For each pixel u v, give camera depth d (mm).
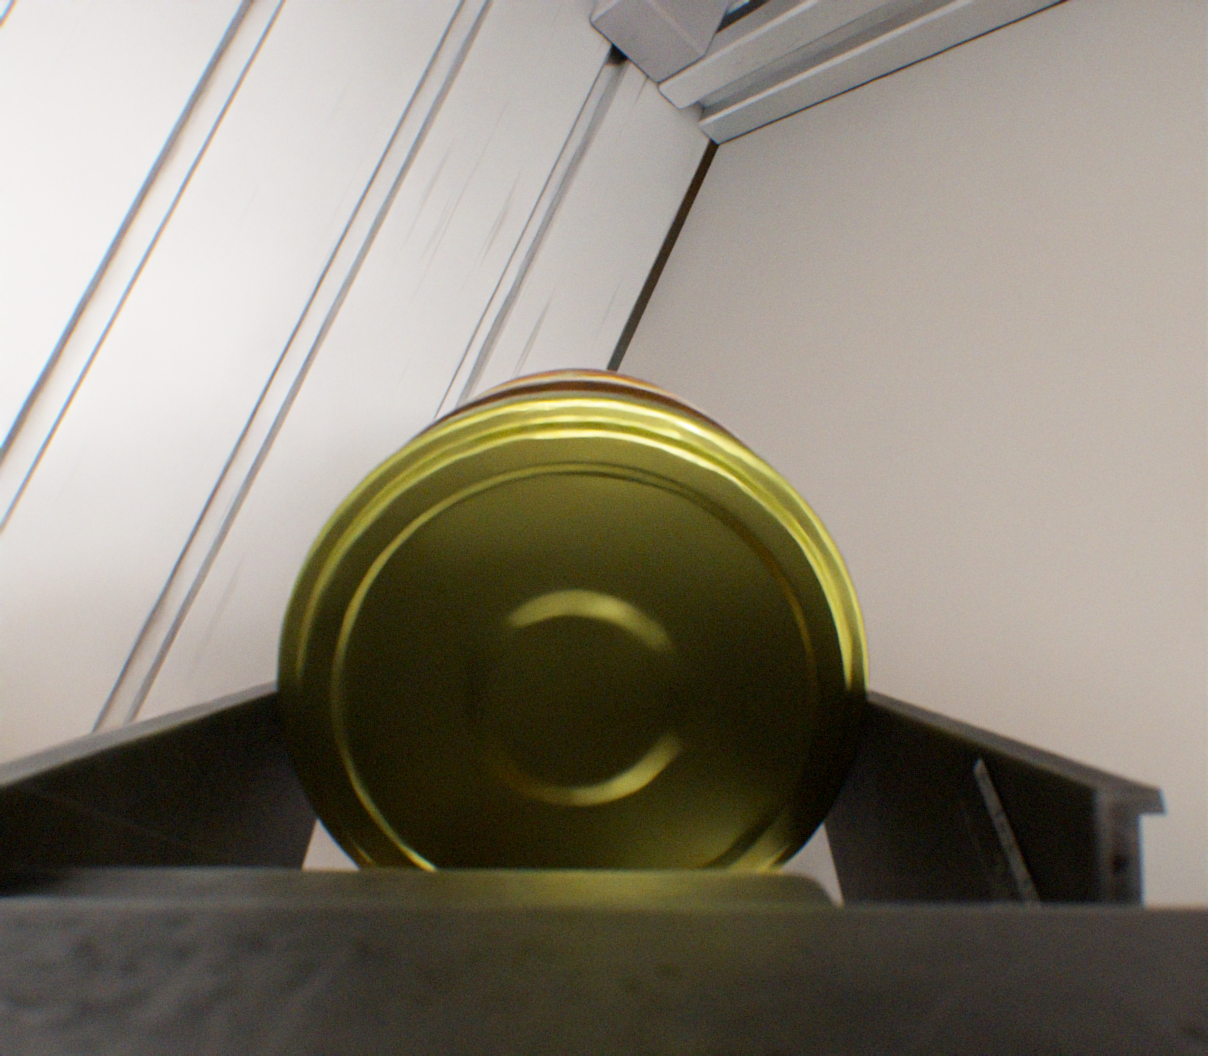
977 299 224
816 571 91
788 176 325
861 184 286
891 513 217
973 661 182
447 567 90
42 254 260
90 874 51
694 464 88
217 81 289
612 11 332
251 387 296
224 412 292
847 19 284
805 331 276
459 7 318
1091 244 203
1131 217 197
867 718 99
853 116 307
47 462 267
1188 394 169
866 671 96
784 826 98
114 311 273
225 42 280
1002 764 68
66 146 260
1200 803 140
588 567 91
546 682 93
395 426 324
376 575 90
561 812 97
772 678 95
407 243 318
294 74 291
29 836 53
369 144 306
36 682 273
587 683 93
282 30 287
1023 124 237
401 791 96
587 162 352
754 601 93
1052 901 60
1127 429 176
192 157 288
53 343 264
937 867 79
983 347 215
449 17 315
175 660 294
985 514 195
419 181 317
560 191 355
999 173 237
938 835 79
